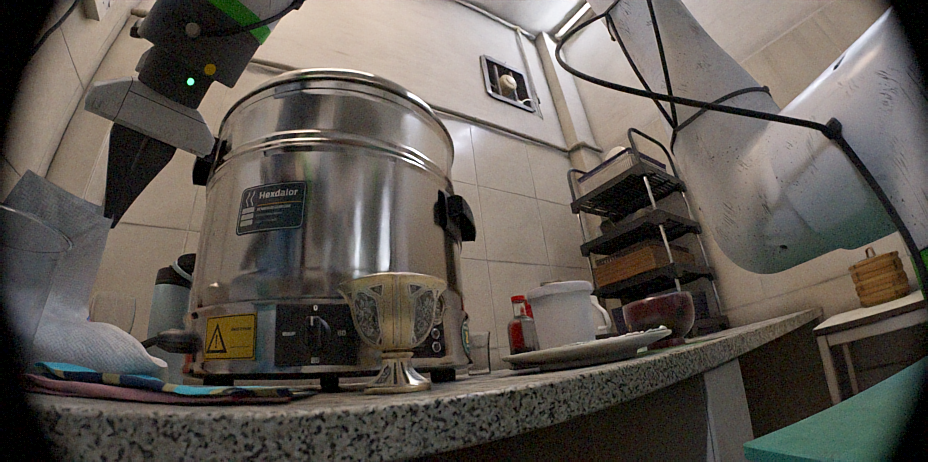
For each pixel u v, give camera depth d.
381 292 0.257
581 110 1.888
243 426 0.120
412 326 0.261
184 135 0.279
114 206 0.256
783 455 0.155
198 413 0.114
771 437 0.184
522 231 1.367
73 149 0.566
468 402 0.177
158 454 0.098
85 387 0.125
